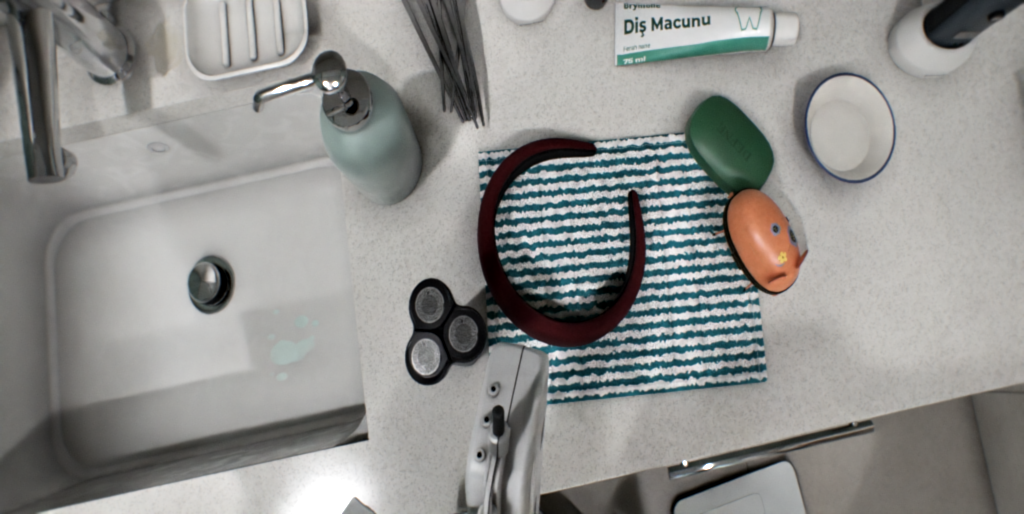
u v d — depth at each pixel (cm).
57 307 72.0
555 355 54.5
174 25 58.8
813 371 54.6
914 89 57.9
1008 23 58.7
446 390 54.5
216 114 61.4
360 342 55.0
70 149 61.5
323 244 72.9
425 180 56.8
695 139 54.4
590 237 55.8
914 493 136.3
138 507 53.3
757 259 49.1
